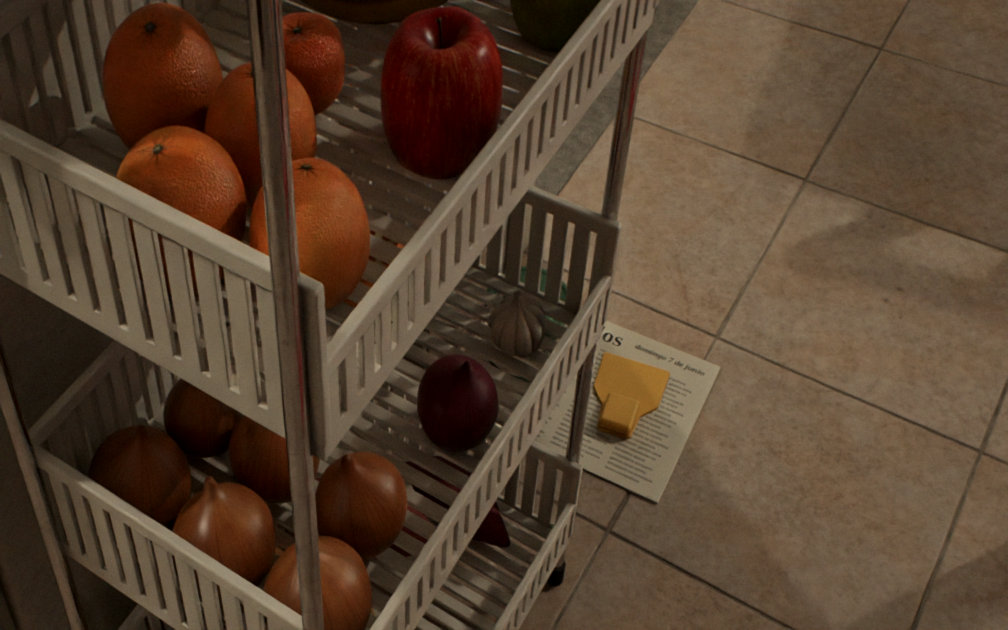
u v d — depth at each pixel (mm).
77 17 707
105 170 715
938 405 1322
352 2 770
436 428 870
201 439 870
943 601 1176
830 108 1638
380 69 761
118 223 577
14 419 765
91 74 734
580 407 1040
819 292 1434
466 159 678
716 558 1219
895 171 1554
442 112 655
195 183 595
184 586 777
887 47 1709
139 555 792
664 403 1341
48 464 793
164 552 765
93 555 841
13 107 688
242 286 545
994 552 1207
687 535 1238
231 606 751
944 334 1383
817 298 1429
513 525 1159
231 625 767
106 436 884
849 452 1290
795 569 1207
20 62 681
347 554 771
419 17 669
